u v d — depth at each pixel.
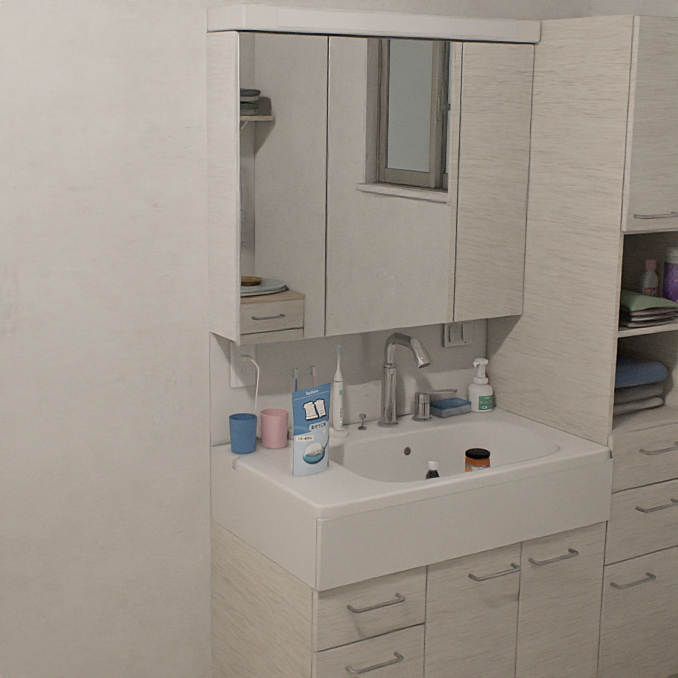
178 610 3.093
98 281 2.814
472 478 2.832
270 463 2.912
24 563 2.840
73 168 2.733
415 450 3.212
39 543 2.851
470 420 3.319
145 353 2.913
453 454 3.280
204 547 3.102
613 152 2.985
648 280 3.298
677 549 3.305
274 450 3.017
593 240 3.074
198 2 2.826
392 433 3.183
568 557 3.021
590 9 3.484
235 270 2.841
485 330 3.469
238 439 2.975
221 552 3.055
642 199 2.989
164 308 2.919
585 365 3.144
